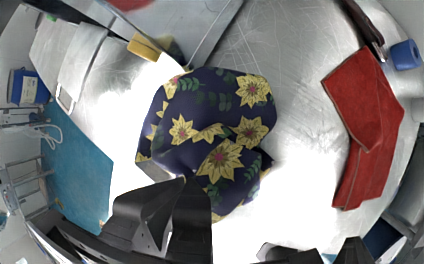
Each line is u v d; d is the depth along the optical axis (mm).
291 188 215
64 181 1165
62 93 235
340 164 206
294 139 209
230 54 206
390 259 252
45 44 235
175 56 117
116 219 55
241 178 161
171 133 181
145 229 60
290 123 208
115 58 218
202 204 70
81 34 148
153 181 215
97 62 221
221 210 155
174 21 87
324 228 217
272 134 211
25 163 887
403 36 165
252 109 204
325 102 201
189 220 59
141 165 220
